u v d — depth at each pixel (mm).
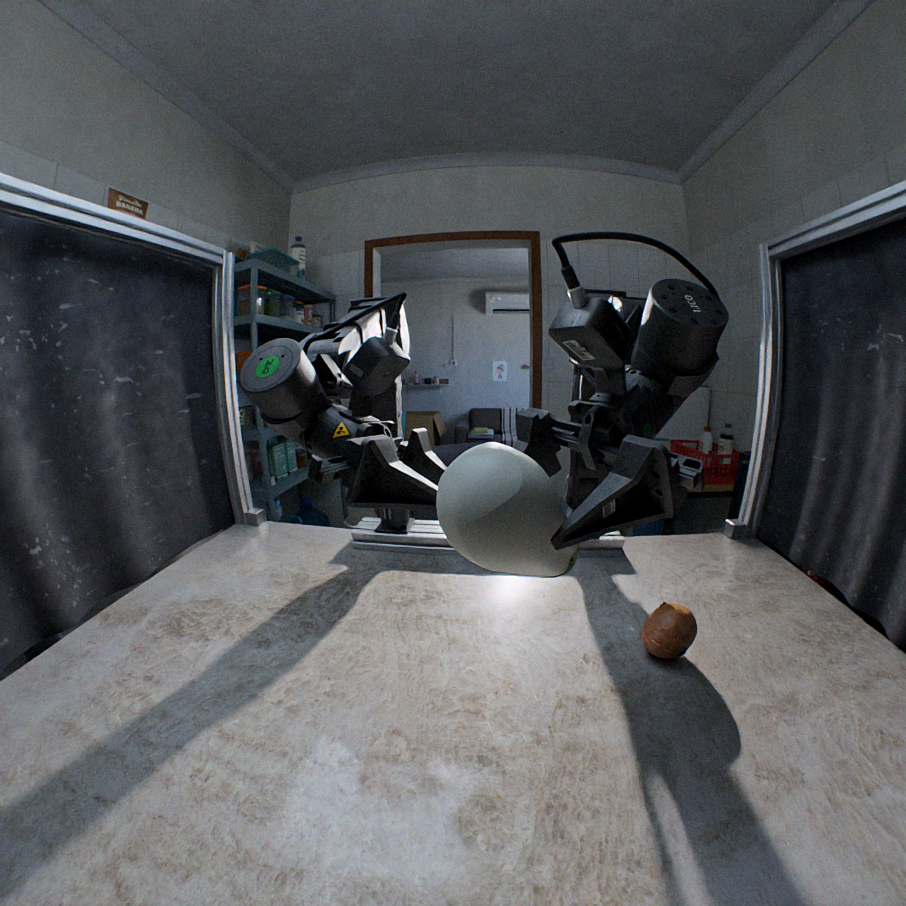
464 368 4896
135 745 190
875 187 415
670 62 694
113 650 303
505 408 4694
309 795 200
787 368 531
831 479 421
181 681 295
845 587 359
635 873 123
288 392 258
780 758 171
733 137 957
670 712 272
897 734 124
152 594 449
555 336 226
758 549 574
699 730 239
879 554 291
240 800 178
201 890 94
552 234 1782
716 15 420
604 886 119
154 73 552
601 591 519
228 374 694
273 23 549
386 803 204
